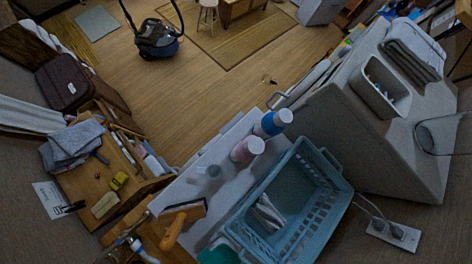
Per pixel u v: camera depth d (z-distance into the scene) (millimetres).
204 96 1609
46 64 855
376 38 392
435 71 312
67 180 533
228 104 1616
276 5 2287
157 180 823
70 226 455
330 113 369
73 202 514
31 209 384
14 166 420
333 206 395
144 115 1472
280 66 1867
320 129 441
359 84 285
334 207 390
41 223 382
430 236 245
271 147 534
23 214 356
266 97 1701
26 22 734
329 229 349
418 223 278
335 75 324
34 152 524
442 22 779
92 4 1838
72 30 1717
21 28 673
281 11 2251
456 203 246
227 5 1571
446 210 252
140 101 1508
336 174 395
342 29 2337
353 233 388
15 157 442
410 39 332
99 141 586
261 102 1674
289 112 352
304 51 2025
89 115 623
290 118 348
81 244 441
